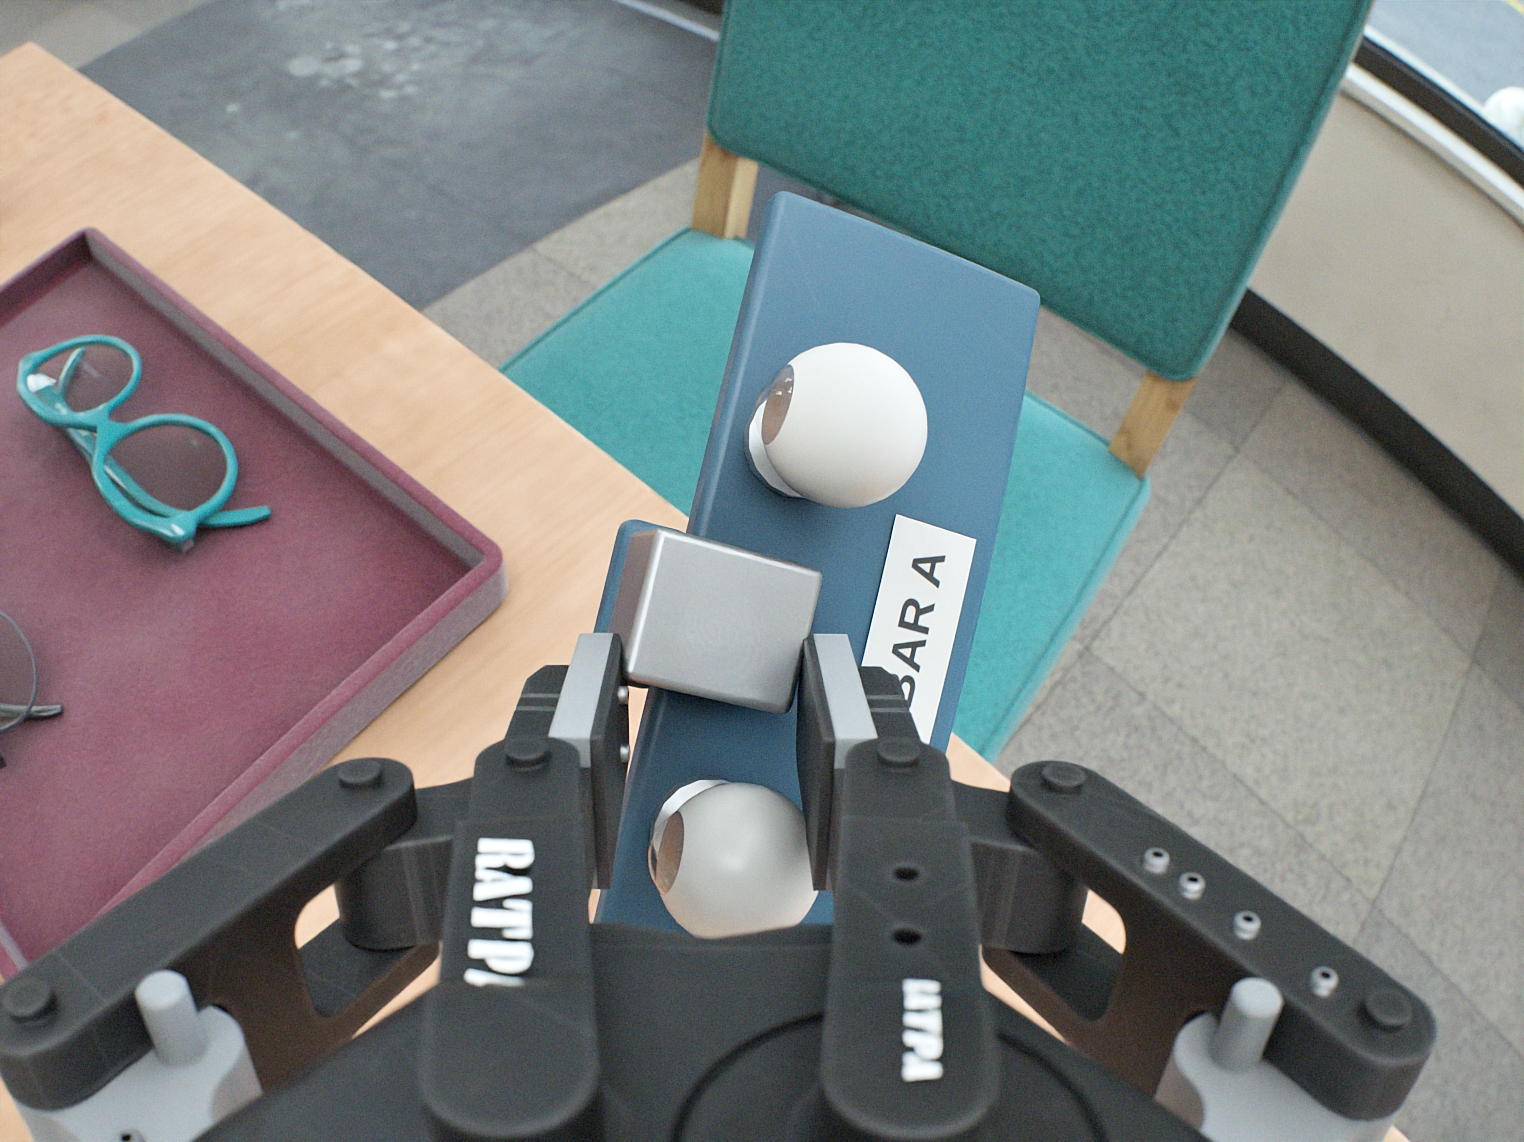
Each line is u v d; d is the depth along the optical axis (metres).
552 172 1.647
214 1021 0.090
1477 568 1.361
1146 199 0.585
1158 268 0.613
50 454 0.359
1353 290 1.327
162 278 0.417
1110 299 0.653
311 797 0.114
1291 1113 0.076
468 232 1.559
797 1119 0.072
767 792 0.150
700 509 0.171
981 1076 0.065
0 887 0.277
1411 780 1.169
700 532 0.171
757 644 0.155
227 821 0.281
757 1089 0.076
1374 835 1.129
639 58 1.867
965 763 0.321
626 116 1.747
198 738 0.305
